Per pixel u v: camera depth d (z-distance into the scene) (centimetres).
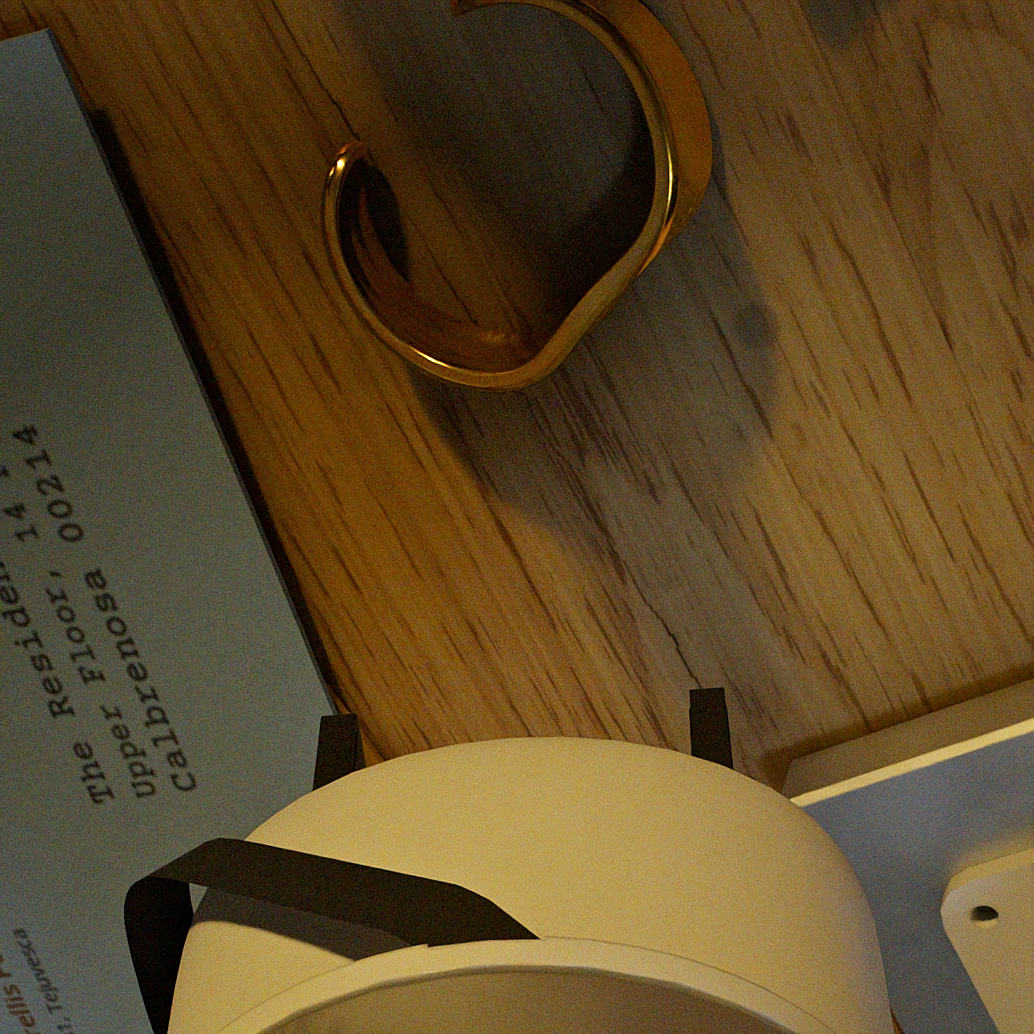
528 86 38.3
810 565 42.5
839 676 43.8
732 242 39.2
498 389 39.3
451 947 20.4
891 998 45.8
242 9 38.6
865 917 25.0
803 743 44.8
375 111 39.1
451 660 45.4
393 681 46.0
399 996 20.0
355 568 44.6
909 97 37.2
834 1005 23.0
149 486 43.5
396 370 41.9
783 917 23.5
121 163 40.6
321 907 21.9
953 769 42.4
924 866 43.8
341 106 39.2
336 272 39.4
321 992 20.4
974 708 42.9
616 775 24.4
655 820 23.9
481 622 44.7
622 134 38.5
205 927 24.7
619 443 41.9
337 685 46.3
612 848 23.4
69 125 39.4
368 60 38.6
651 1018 19.9
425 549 44.0
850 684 43.9
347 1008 20.1
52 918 50.5
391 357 41.8
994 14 36.2
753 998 20.7
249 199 40.5
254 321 41.9
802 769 44.3
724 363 40.5
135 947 26.0
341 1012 20.1
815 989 22.9
